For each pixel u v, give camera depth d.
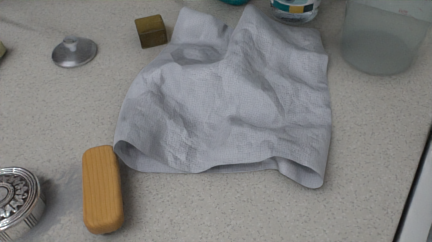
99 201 0.397
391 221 0.409
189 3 0.670
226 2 0.659
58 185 0.451
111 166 0.423
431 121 0.491
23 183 0.423
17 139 0.497
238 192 0.437
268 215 0.419
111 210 0.390
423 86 0.528
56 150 0.484
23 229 0.408
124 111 0.469
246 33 0.536
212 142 0.477
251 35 0.538
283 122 0.493
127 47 0.603
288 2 0.592
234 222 0.415
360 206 0.421
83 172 0.421
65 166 0.468
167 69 0.508
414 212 0.415
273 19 0.633
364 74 0.546
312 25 0.619
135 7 0.668
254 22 0.551
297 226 0.410
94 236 0.411
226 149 0.448
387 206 0.420
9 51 0.607
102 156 0.432
